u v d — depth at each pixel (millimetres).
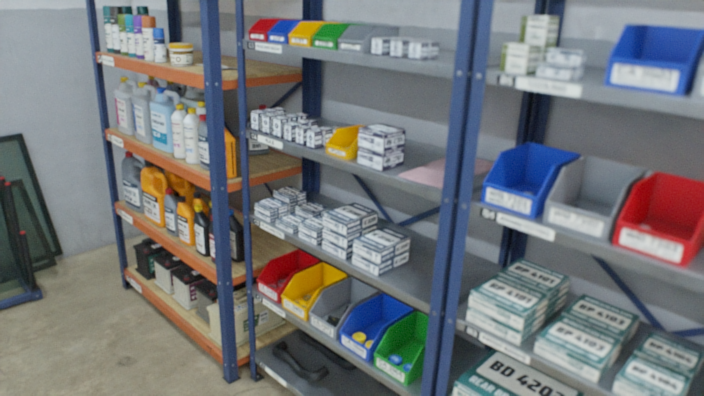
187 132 2254
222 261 2198
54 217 3397
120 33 2513
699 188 1187
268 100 2551
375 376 1804
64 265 3413
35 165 3227
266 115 1930
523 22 1237
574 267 1625
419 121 1928
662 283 1445
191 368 2512
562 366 1291
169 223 2606
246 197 2123
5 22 2901
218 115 1993
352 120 2173
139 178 2840
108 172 2922
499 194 1311
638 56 1194
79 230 3542
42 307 2943
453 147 1353
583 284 1616
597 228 1153
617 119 1434
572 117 1523
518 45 1183
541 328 1448
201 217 2380
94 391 2332
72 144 3357
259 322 2569
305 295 2240
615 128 1443
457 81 1299
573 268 1628
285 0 2296
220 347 2487
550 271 1558
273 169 2271
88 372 2450
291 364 2292
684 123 1317
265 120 1940
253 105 2650
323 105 2278
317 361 2385
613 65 1049
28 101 3101
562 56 1158
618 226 1119
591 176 1362
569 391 1524
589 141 1503
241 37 1898
